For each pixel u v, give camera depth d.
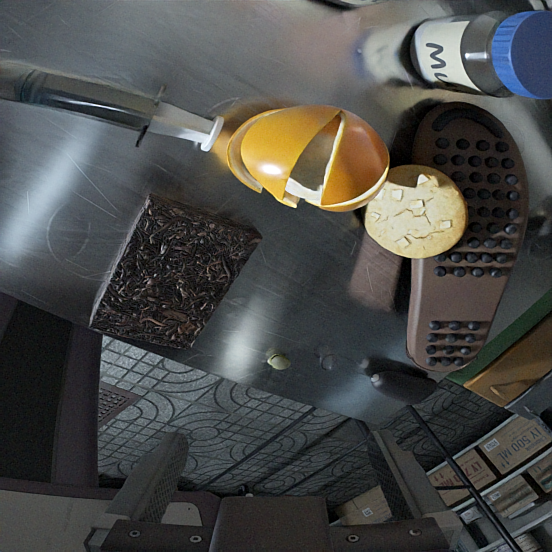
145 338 0.338
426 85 0.288
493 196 0.295
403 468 0.171
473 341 0.342
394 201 0.310
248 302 0.370
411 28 0.257
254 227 0.326
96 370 0.686
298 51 0.253
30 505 0.206
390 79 0.280
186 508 0.253
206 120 0.250
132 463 1.786
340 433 2.048
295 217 0.331
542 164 0.363
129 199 0.288
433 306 0.342
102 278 0.319
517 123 0.328
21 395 0.550
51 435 0.506
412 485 0.154
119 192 0.282
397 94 0.288
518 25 0.173
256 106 0.271
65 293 0.317
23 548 0.176
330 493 2.581
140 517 0.135
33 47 0.206
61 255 0.298
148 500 0.148
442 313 0.343
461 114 0.276
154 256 0.297
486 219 0.304
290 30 0.243
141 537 0.109
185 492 0.269
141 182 0.283
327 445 2.096
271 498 0.111
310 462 2.177
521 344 0.953
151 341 0.342
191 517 0.247
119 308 0.316
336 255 0.364
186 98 0.256
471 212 0.299
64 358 0.669
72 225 0.287
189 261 0.307
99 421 1.538
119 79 0.236
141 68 0.236
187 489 2.064
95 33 0.213
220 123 0.246
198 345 0.385
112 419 1.559
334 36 0.251
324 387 0.473
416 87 0.288
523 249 0.427
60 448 0.492
